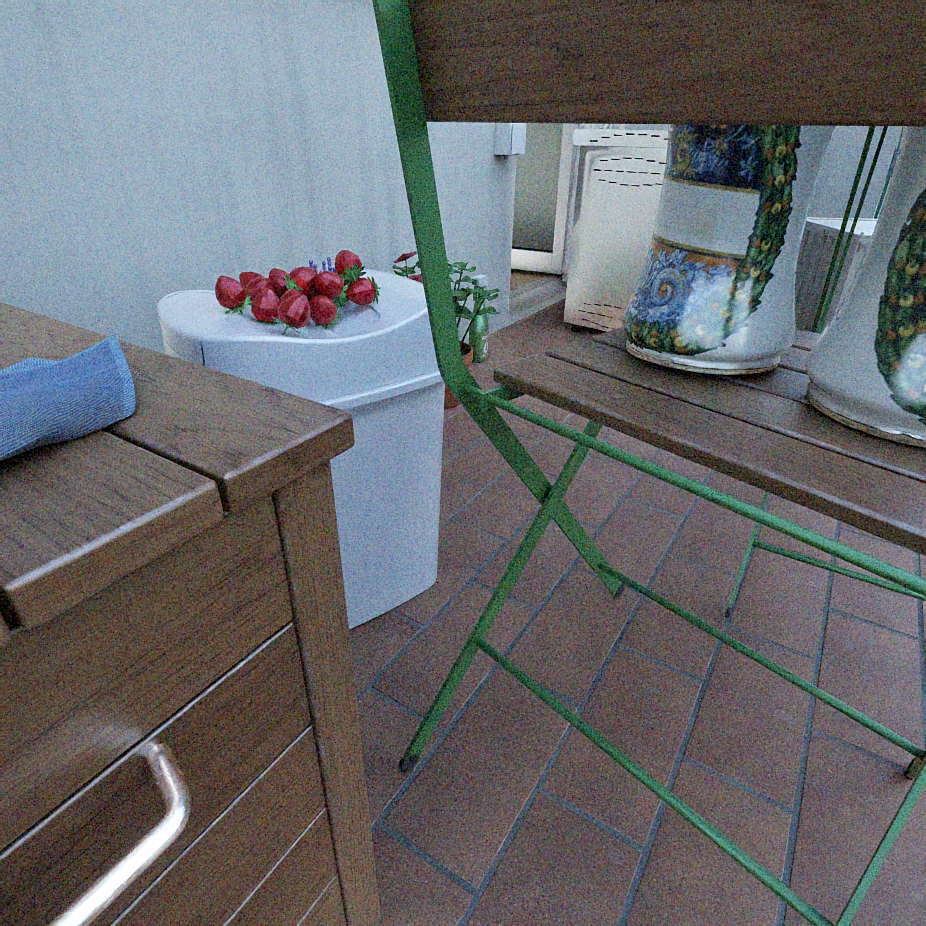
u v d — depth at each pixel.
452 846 0.587
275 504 0.281
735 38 0.236
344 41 1.210
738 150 0.403
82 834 0.239
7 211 0.816
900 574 0.294
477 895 0.552
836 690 0.761
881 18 0.202
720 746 0.689
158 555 0.220
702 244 0.439
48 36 0.801
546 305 2.417
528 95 0.318
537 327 2.146
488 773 0.655
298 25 1.113
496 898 0.549
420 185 0.398
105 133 0.891
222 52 1.006
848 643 0.832
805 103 0.230
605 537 1.040
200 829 0.299
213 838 0.309
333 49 1.193
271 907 0.376
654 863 0.577
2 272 0.830
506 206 1.923
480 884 0.560
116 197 0.928
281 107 1.130
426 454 0.782
